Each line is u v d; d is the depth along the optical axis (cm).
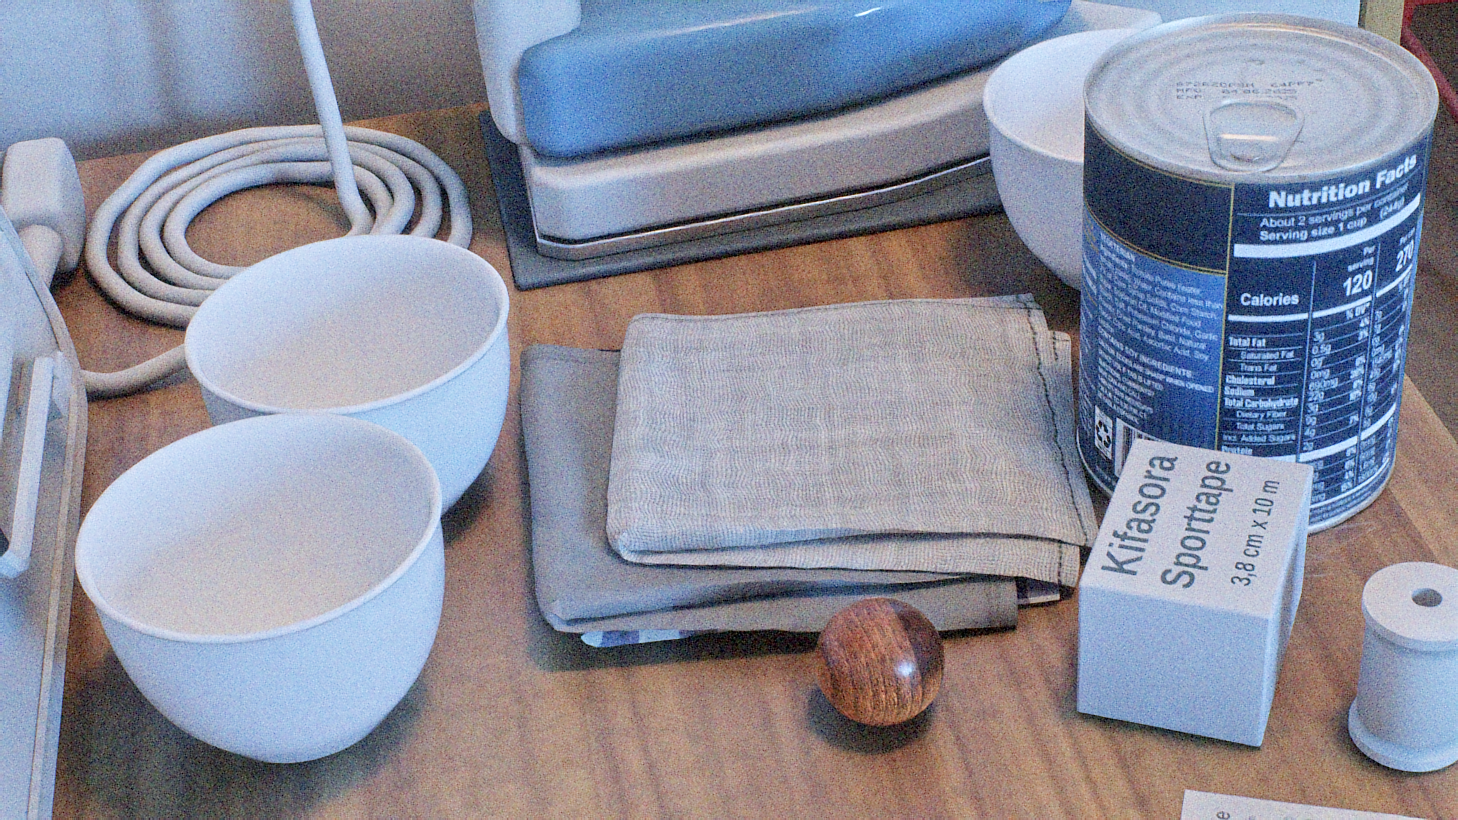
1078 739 55.9
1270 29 61.5
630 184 73.6
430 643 56.3
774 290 73.3
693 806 55.0
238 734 54.3
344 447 58.8
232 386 64.2
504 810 55.4
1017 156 68.1
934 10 74.3
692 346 68.6
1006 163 68.8
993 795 54.6
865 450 63.7
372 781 56.5
